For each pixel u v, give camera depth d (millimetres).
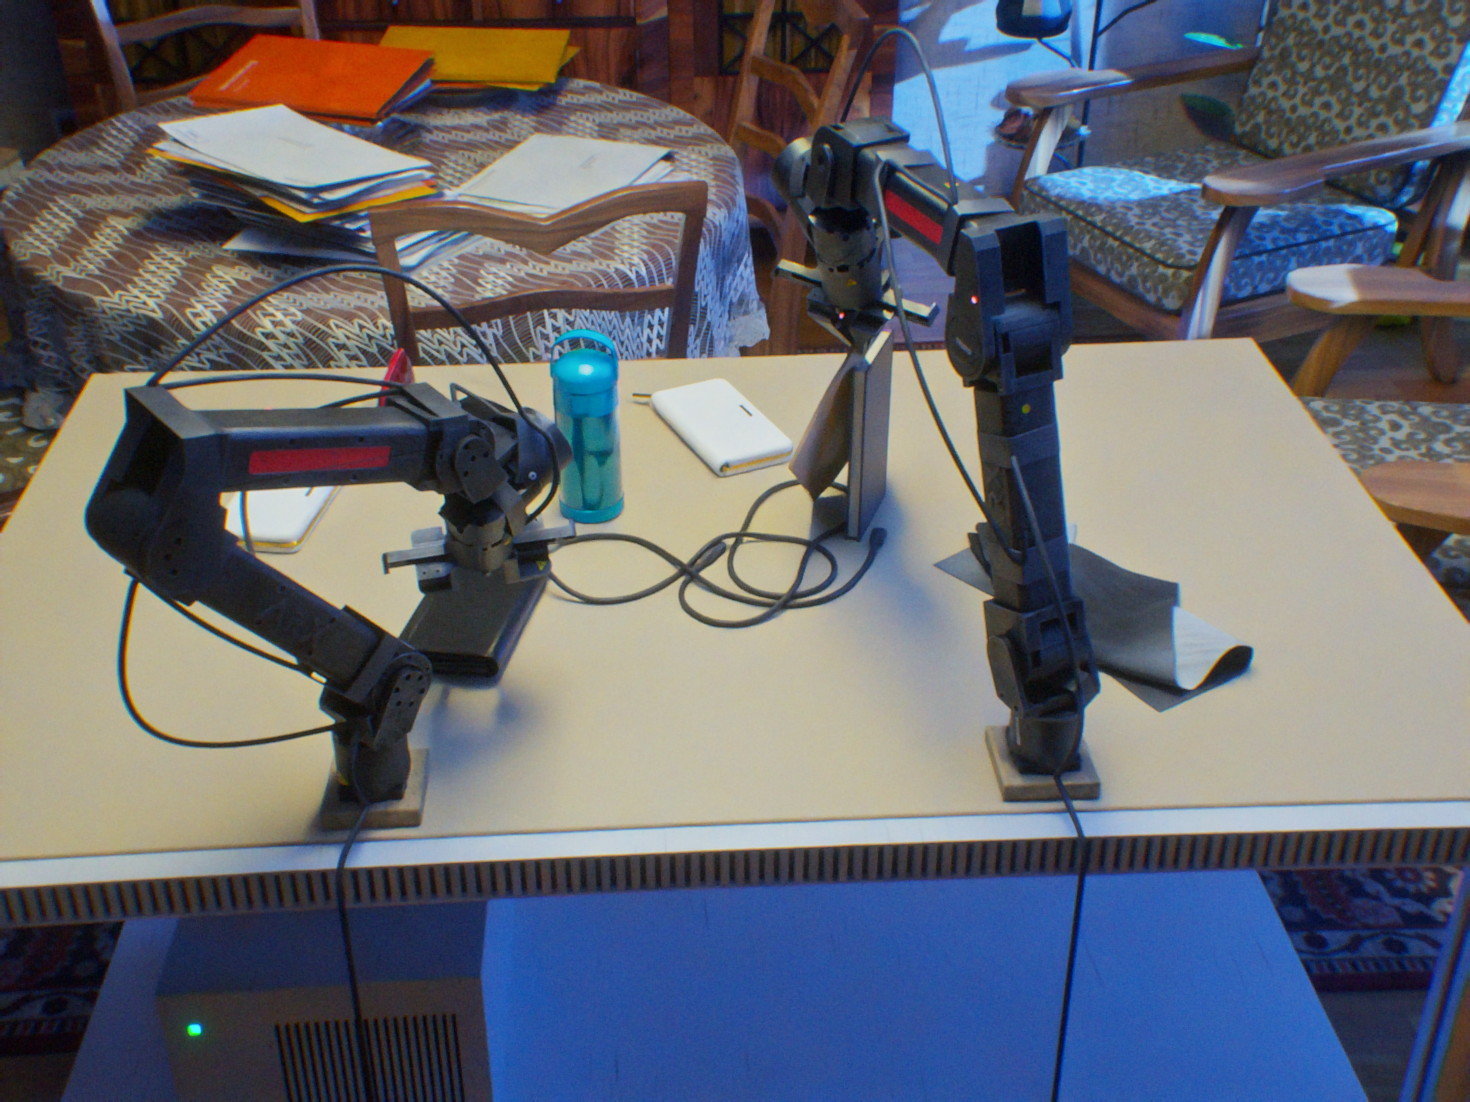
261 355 2419
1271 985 2100
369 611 1729
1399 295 2916
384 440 1311
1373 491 2374
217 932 1839
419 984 1779
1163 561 1792
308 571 1793
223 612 1267
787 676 1628
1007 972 2116
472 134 3059
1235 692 1601
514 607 1680
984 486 1425
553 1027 2049
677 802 1475
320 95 2839
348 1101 1862
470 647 1621
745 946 2155
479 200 2727
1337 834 1452
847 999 2080
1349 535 1831
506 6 3870
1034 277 1385
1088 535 1837
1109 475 1945
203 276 2533
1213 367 2171
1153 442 2009
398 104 2884
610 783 1498
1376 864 1471
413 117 3134
